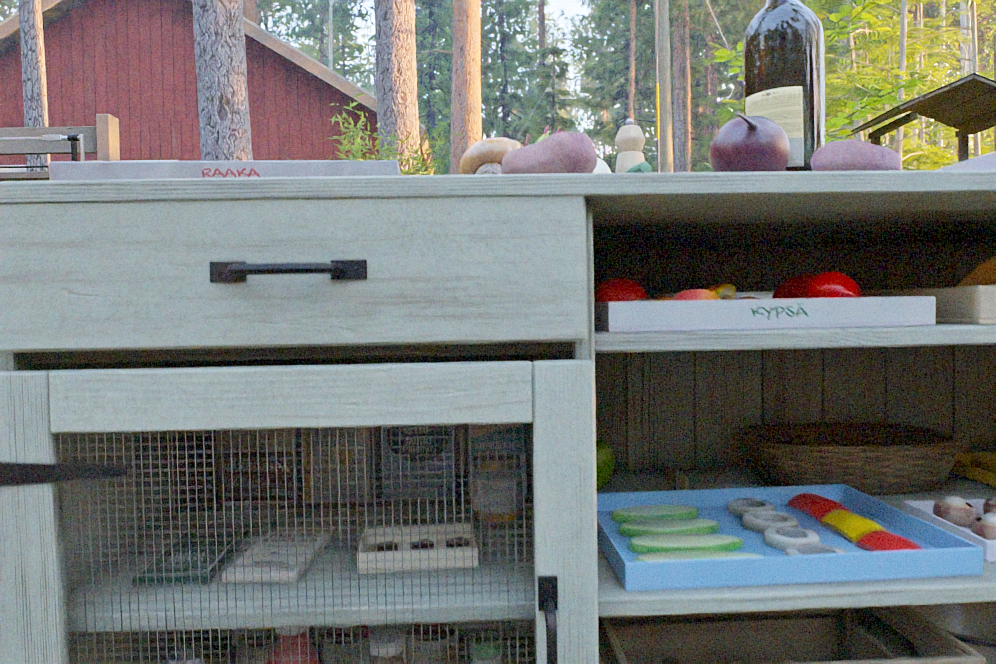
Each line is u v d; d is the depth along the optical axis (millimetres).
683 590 713
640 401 1234
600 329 768
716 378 1237
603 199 675
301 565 773
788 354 1241
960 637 1026
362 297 646
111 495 826
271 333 644
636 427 1235
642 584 715
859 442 1218
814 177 656
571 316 653
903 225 954
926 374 1251
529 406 654
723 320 730
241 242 641
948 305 798
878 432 1215
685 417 1237
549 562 659
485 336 651
